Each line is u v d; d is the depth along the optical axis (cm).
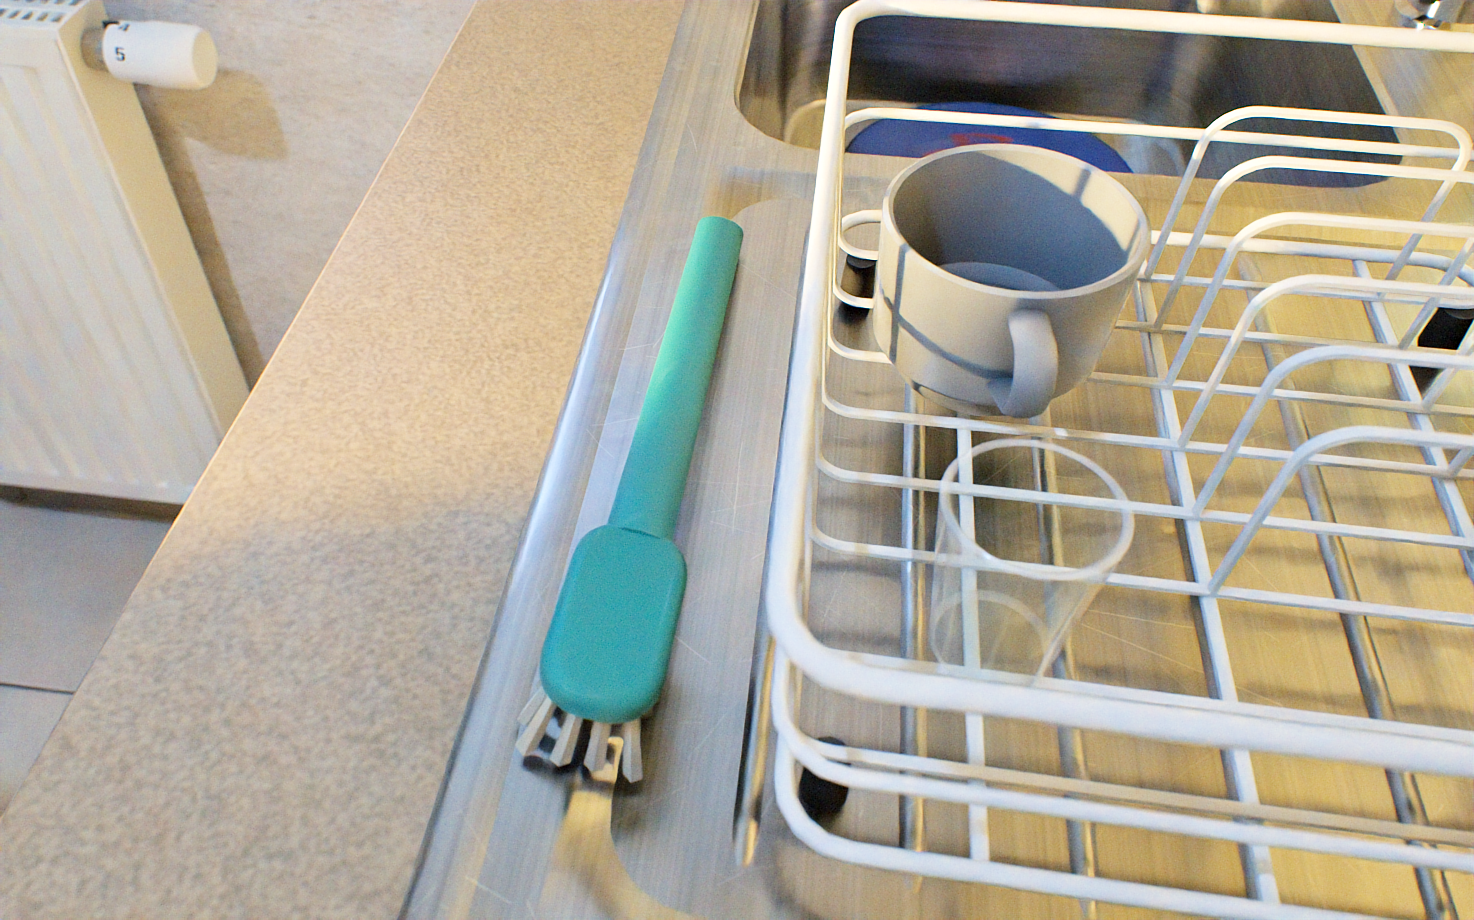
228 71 106.8
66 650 142.7
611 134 55.4
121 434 130.8
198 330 120.8
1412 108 56.8
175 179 116.6
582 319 46.2
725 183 52.4
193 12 103.0
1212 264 49.4
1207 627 34.2
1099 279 39.4
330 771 32.7
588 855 31.1
